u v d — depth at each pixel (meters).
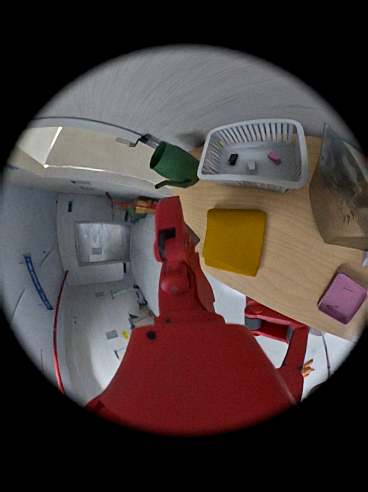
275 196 0.165
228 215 0.226
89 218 2.561
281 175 0.144
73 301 1.893
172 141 0.308
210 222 0.264
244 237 0.206
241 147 0.195
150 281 2.698
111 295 3.010
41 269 0.849
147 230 2.698
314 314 0.084
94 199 2.495
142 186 1.324
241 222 0.206
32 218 0.575
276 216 0.169
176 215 0.063
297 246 0.138
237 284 0.235
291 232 0.147
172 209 0.064
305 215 0.122
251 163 0.181
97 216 2.752
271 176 0.161
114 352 1.230
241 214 0.204
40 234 0.903
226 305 1.141
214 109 0.129
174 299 0.059
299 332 0.208
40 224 0.881
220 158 0.233
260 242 0.183
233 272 0.227
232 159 0.209
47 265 1.131
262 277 0.191
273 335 0.368
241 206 0.225
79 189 1.397
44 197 0.869
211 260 0.266
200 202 0.314
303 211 0.124
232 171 0.228
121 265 3.917
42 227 0.972
